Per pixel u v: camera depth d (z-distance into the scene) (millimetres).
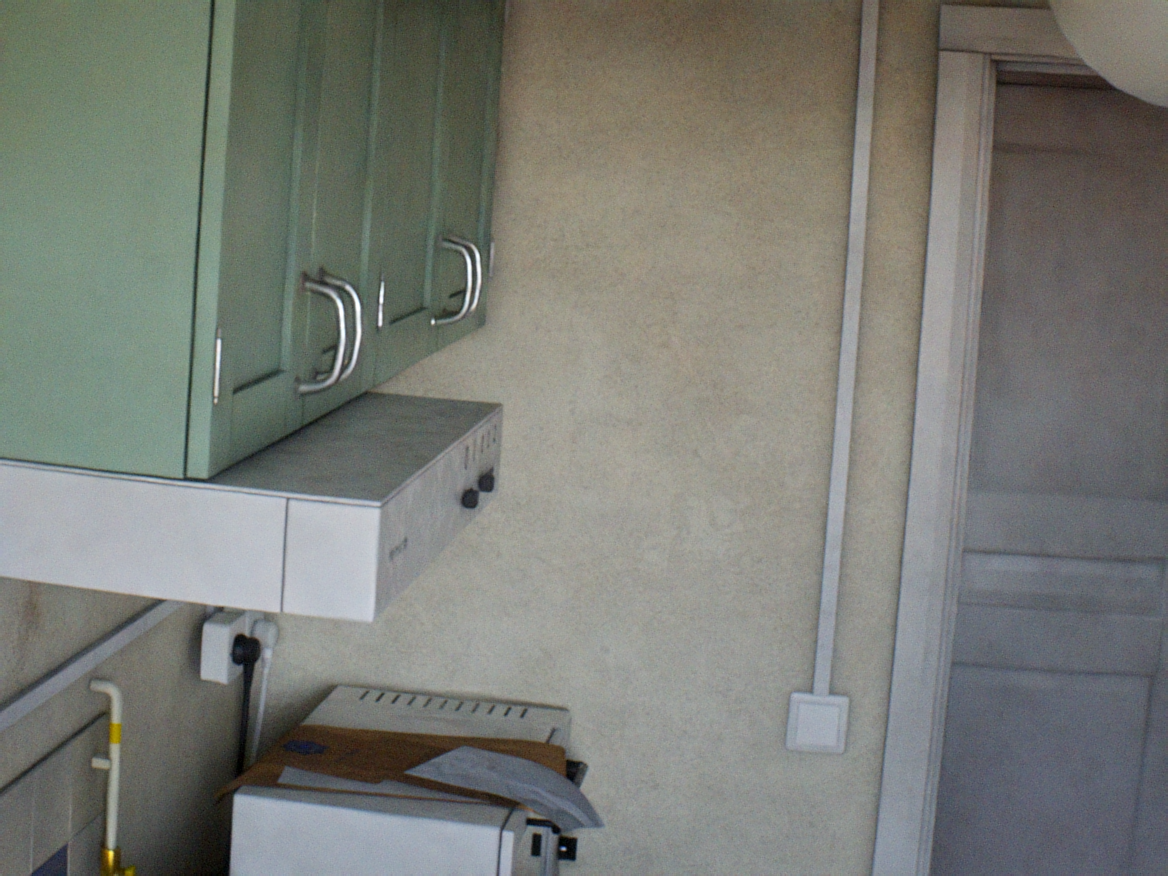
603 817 2939
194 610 2805
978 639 4671
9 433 1747
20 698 2170
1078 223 4680
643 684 2938
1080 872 4597
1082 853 4599
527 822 2492
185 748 2788
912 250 2898
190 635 2792
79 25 1751
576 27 3002
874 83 2908
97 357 1735
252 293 1849
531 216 3001
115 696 2400
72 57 1751
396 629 3009
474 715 2857
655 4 2982
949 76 2884
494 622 2983
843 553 2894
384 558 1712
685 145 2965
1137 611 4614
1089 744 4611
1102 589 4626
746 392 2932
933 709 2850
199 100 1728
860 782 2872
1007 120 4718
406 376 3024
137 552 1723
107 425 1731
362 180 2235
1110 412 4644
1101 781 4601
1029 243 4699
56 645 2301
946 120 2882
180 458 1718
